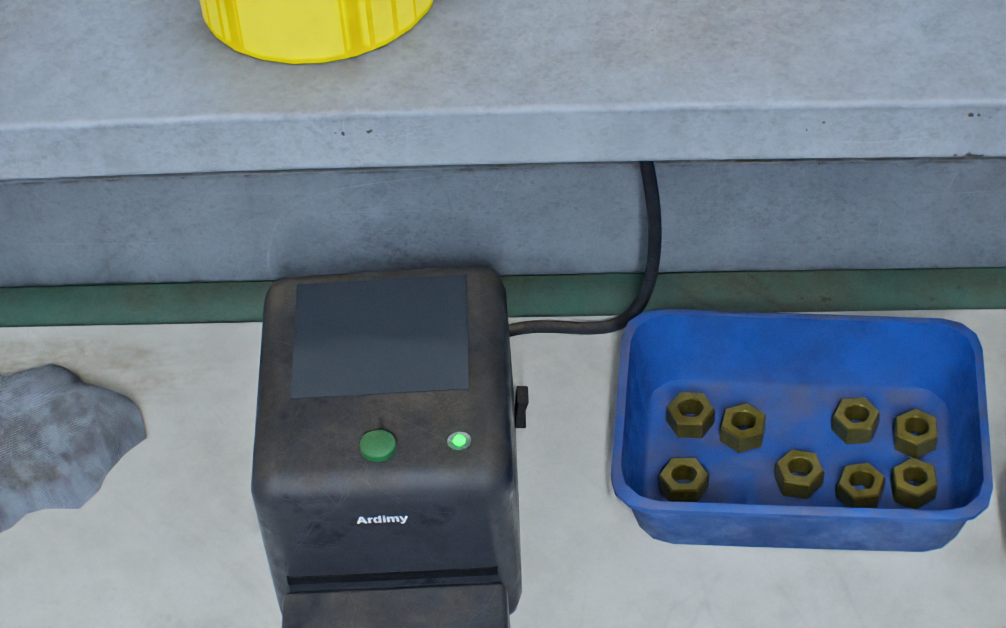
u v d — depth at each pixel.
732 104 0.780
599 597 1.090
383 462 1.000
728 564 1.099
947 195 1.195
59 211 1.226
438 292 1.075
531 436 1.169
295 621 1.035
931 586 1.080
